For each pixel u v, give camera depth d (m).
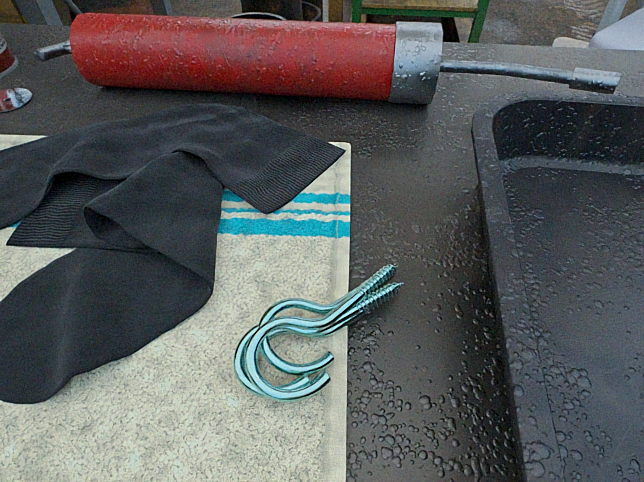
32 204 0.265
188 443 0.178
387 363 0.206
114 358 0.196
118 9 2.641
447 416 0.189
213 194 0.263
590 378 0.195
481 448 0.180
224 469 0.172
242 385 0.185
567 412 0.185
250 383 0.184
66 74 0.391
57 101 0.361
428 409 0.191
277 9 0.965
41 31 0.451
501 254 0.186
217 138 0.315
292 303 0.207
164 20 0.332
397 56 0.312
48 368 0.197
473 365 0.205
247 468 0.172
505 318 0.165
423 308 0.226
